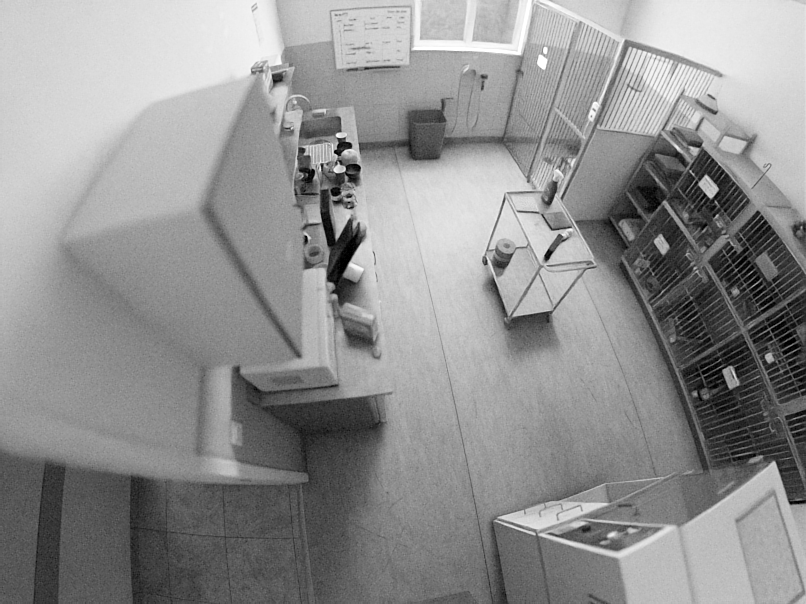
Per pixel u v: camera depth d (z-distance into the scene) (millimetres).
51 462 1139
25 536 827
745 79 1461
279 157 943
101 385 507
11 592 639
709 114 1680
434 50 2841
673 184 2249
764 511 601
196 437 841
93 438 440
